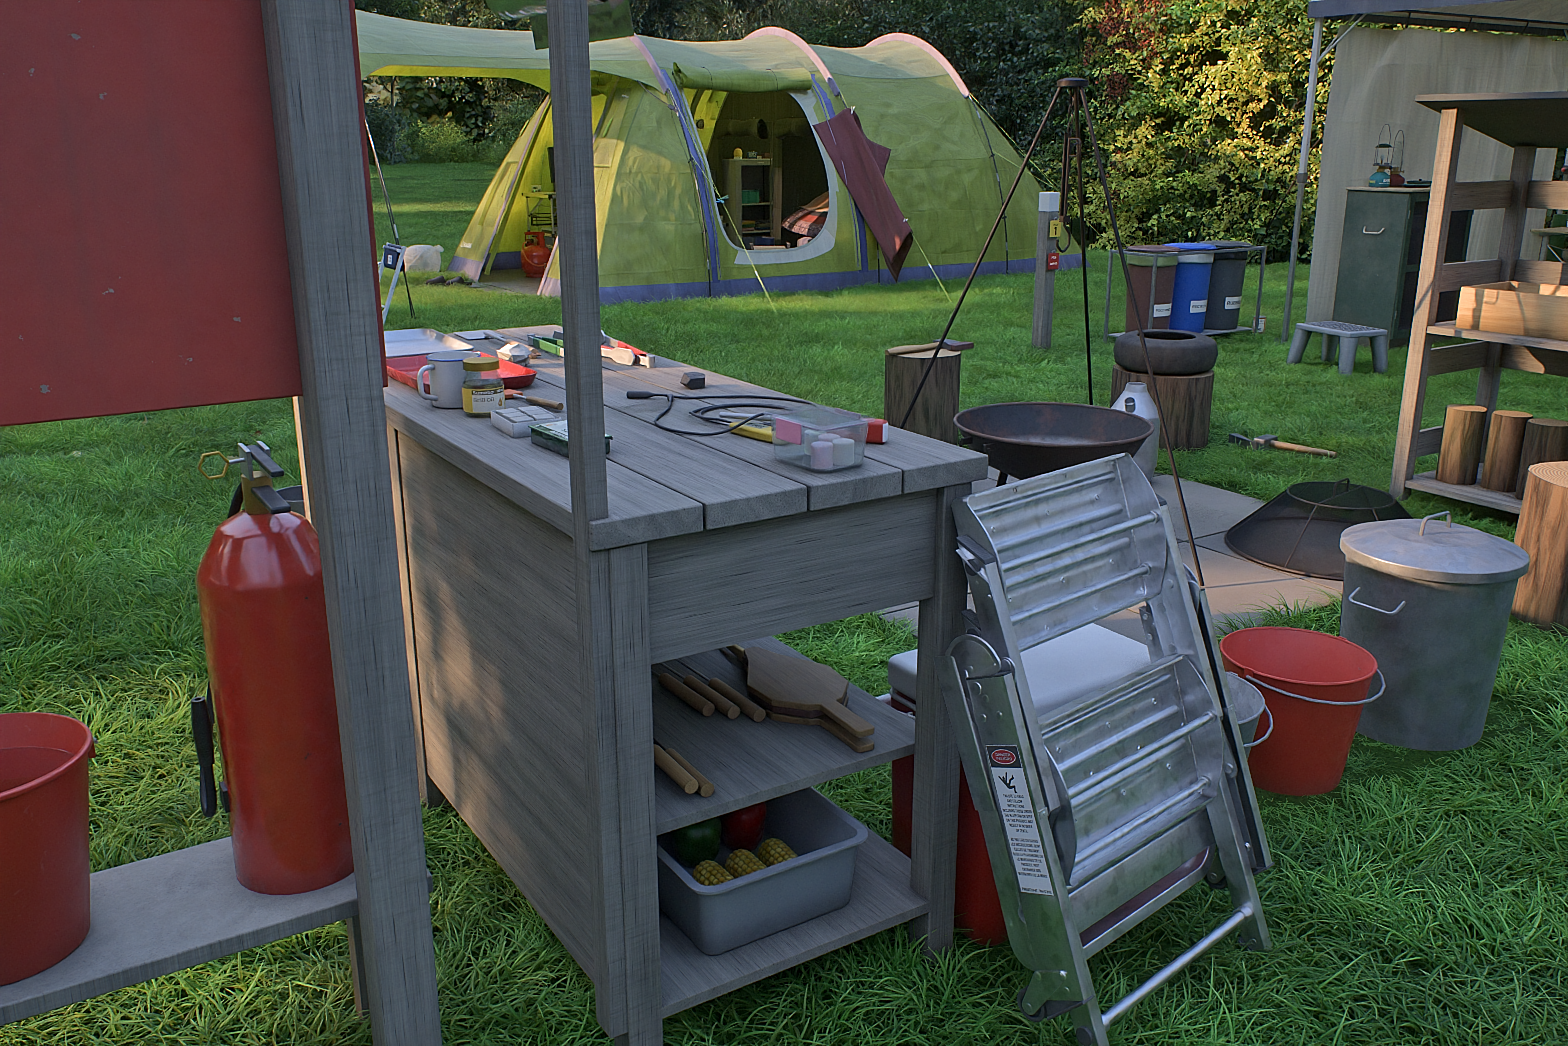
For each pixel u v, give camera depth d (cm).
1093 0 1392.6
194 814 236.9
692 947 182.4
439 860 222.6
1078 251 1178.2
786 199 1166.4
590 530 147.0
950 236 1080.2
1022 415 427.6
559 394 218.5
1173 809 193.3
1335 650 259.4
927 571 179.1
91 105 123.5
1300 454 495.4
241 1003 185.0
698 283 957.0
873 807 239.5
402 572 227.1
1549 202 426.6
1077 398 604.1
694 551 157.4
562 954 196.2
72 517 417.8
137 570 364.5
